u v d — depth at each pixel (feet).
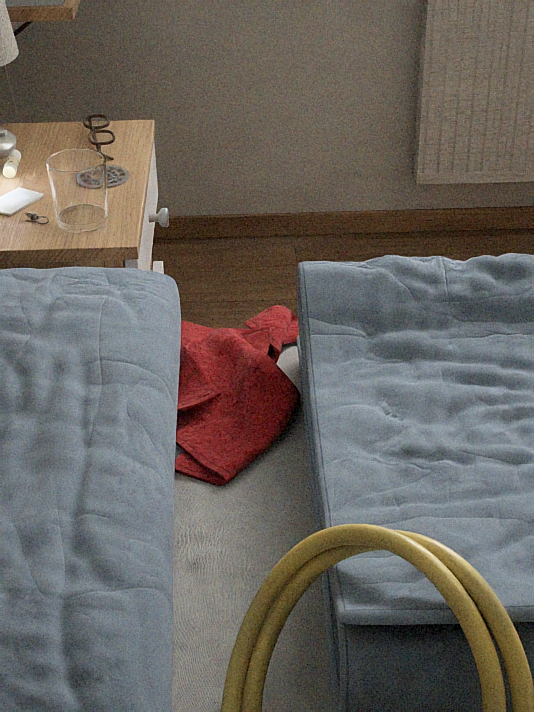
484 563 3.007
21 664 2.749
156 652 2.862
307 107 8.492
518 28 7.919
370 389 3.828
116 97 8.398
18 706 2.670
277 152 8.680
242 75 8.340
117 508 3.189
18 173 5.612
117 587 2.972
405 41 8.245
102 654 2.790
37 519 3.115
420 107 8.231
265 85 8.388
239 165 8.727
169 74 8.317
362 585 2.957
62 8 6.180
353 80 8.391
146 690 2.758
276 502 3.835
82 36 8.142
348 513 3.293
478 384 3.852
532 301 4.117
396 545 2.854
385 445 3.574
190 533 3.691
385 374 3.894
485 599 2.704
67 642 2.820
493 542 3.145
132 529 3.143
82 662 2.768
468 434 3.591
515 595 2.816
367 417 3.666
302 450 4.074
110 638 2.832
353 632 2.832
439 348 3.980
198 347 4.424
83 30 8.119
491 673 2.629
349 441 3.589
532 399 3.763
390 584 2.961
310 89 8.417
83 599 2.908
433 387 3.777
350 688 2.782
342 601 2.840
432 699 2.807
